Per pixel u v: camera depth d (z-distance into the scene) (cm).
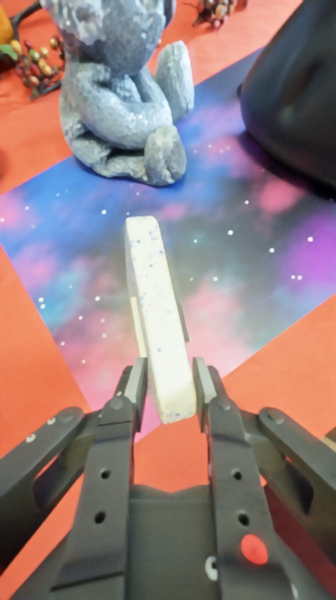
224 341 23.1
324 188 26.9
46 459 6.4
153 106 24.0
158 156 22.8
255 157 28.5
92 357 23.3
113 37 17.1
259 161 28.3
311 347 22.7
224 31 34.4
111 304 24.6
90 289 25.1
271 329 23.2
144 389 11.1
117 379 22.7
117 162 26.2
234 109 30.5
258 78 22.0
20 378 23.2
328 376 21.9
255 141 27.3
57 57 34.7
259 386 22.0
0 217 27.9
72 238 26.8
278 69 20.2
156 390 10.2
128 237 12.2
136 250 11.7
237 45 33.6
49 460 6.5
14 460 6.2
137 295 12.4
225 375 22.4
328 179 24.2
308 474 6.0
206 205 27.1
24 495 5.9
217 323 23.6
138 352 23.2
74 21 15.4
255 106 23.3
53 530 19.9
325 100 19.1
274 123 22.8
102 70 19.4
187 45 34.0
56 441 6.8
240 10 35.4
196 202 27.2
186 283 24.8
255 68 22.2
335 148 21.0
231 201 27.1
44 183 28.9
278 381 22.1
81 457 7.7
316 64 18.3
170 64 24.8
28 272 26.0
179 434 21.3
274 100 21.5
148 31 17.8
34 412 22.4
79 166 29.3
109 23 16.3
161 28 18.2
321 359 22.4
